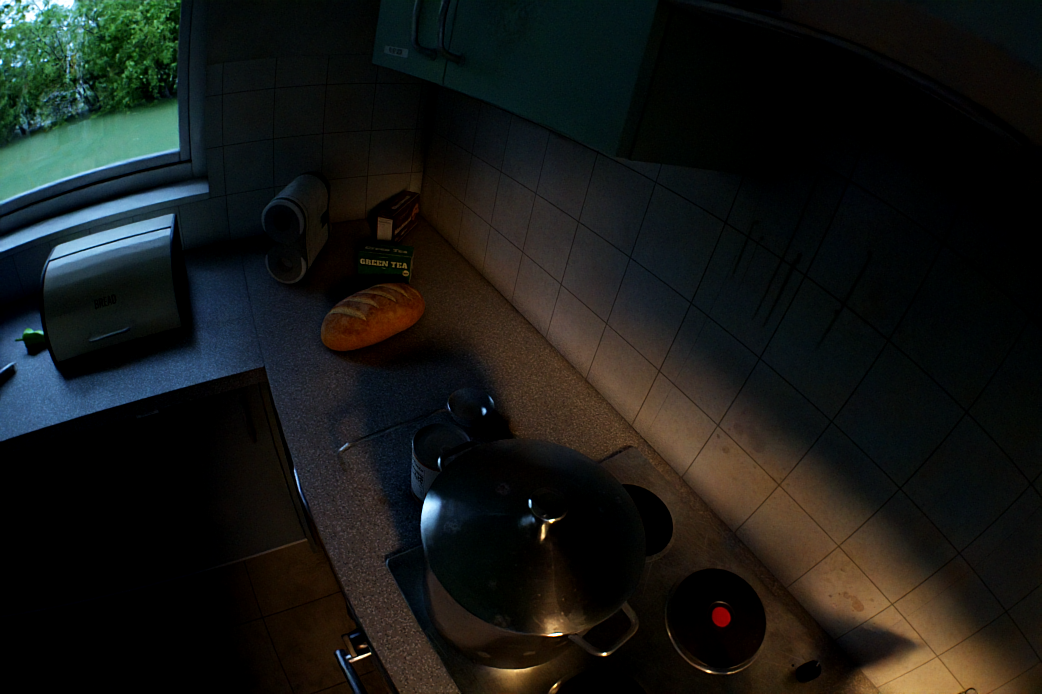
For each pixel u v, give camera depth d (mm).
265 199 1162
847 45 168
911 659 431
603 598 401
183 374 755
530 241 1045
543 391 943
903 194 401
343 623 1239
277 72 946
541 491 442
